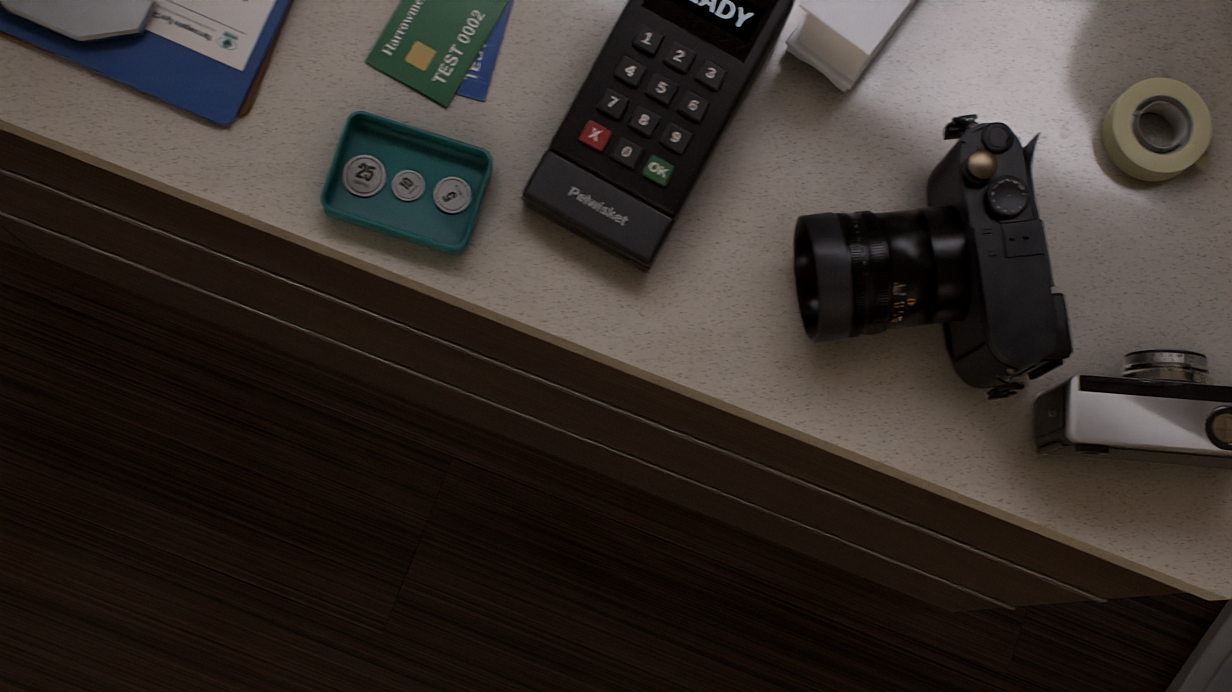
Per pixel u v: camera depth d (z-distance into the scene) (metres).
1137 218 1.005
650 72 0.967
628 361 0.977
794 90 1.011
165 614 1.663
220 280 1.327
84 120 0.989
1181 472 0.979
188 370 1.707
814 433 0.974
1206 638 1.585
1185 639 1.702
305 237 0.982
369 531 1.685
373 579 1.677
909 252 0.923
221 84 0.989
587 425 1.330
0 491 1.678
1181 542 0.972
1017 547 1.112
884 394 0.980
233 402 1.703
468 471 1.700
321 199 0.968
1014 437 0.979
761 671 1.677
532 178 0.966
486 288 0.981
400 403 1.710
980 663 1.688
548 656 1.671
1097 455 0.962
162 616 1.663
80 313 1.712
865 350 0.984
